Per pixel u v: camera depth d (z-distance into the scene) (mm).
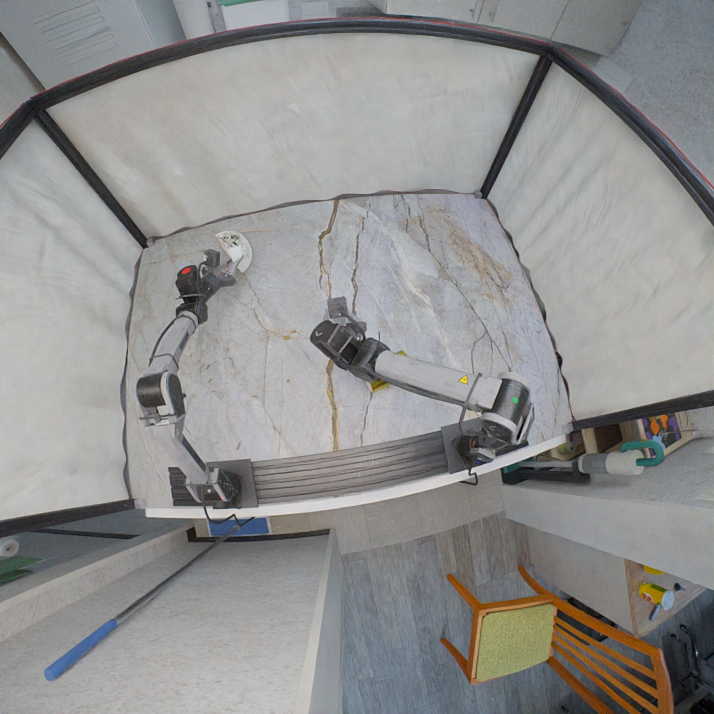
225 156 787
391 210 1081
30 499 391
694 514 433
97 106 484
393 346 907
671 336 449
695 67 526
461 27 464
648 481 718
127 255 940
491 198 1109
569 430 799
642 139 374
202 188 899
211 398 846
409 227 1055
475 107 725
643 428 844
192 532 1425
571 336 828
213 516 738
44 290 514
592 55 858
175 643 435
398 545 1484
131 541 987
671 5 498
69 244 610
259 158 845
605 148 499
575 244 717
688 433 830
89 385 680
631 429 1211
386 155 935
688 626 1086
